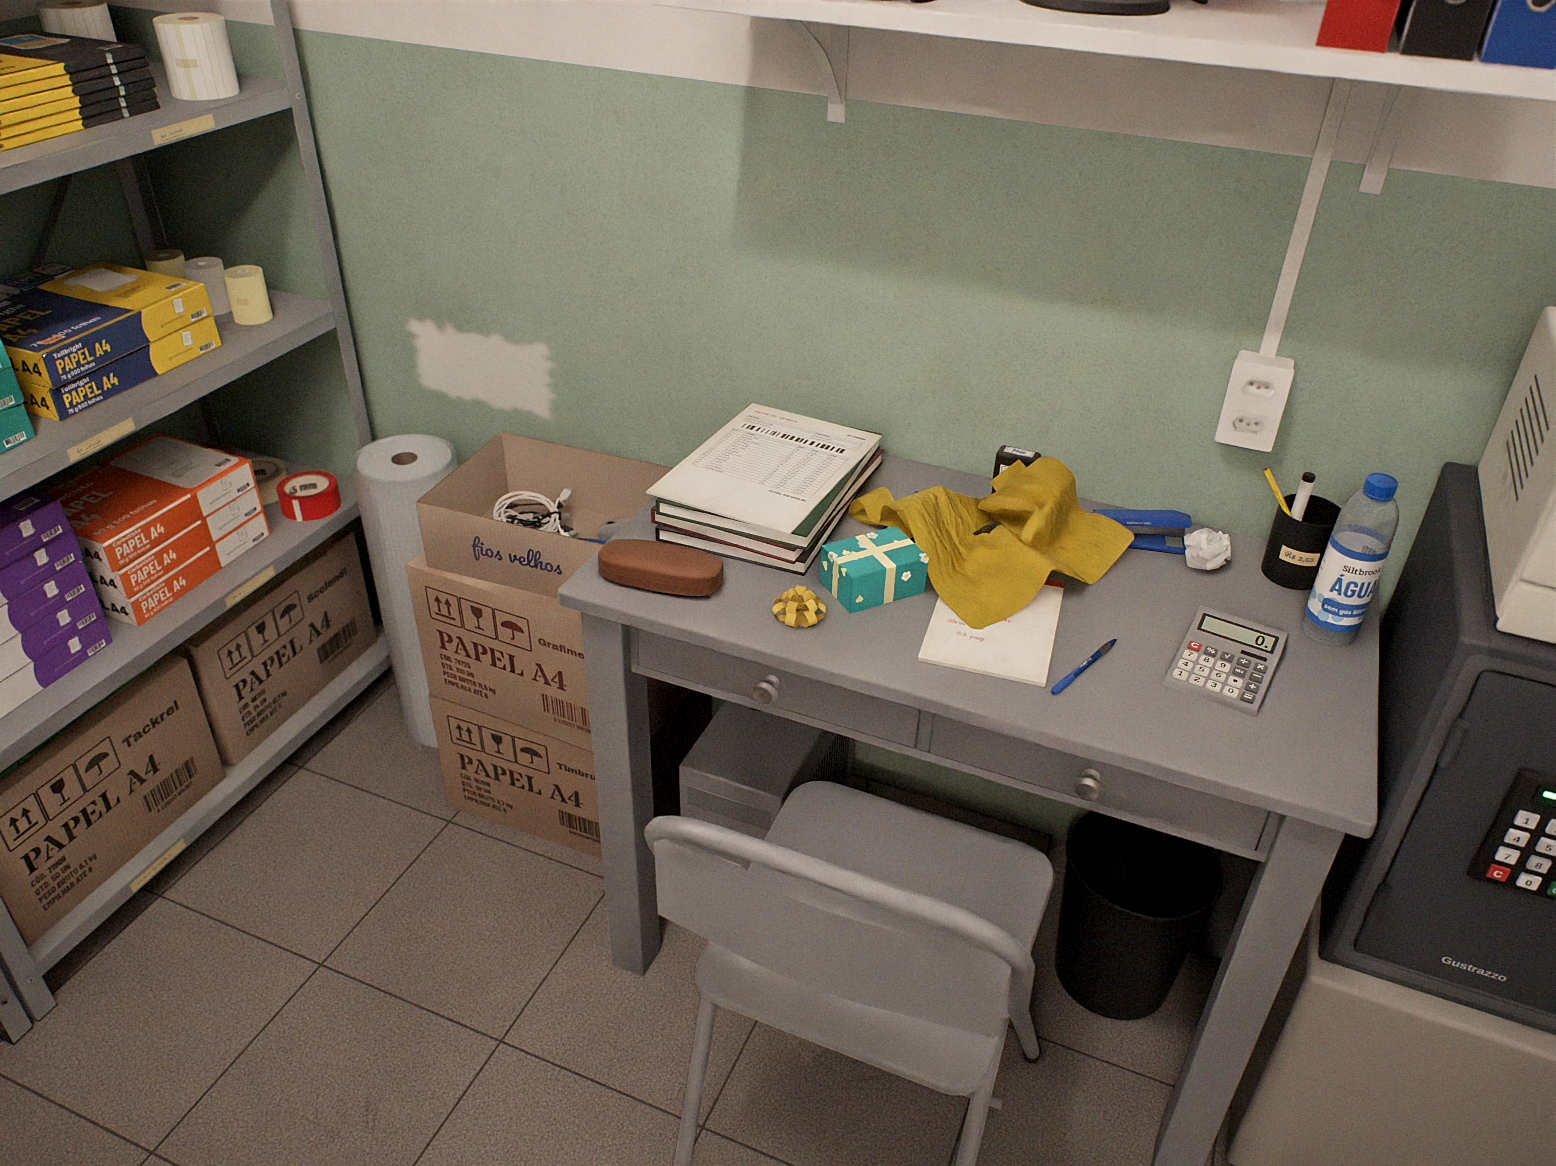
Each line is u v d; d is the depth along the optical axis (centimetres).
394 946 193.6
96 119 159.6
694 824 111.7
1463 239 135.9
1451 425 146.9
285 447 234.8
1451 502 138.7
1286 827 125.8
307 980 187.8
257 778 212.8
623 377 193.1
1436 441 148.6
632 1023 183.1
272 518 213.8
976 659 138.2
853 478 163.1
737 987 135.8
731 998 134.6
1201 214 145.5
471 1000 185.7
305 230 203.4
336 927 196.4
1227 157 141.0
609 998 186.7
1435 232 136.6
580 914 200.0
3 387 156.6
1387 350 145.3
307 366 220.5
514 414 206.6
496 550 181.3
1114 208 149.1
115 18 195.5
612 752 163.5
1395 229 138.0
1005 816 210.7
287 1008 183.6
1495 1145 145.7
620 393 195.1
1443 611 126.7
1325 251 142.2
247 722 212.6
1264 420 151.4
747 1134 168.9
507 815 213.8
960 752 140.8
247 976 188.1
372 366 213.9
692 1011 185.2
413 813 217.8
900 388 174.3
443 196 188.4
